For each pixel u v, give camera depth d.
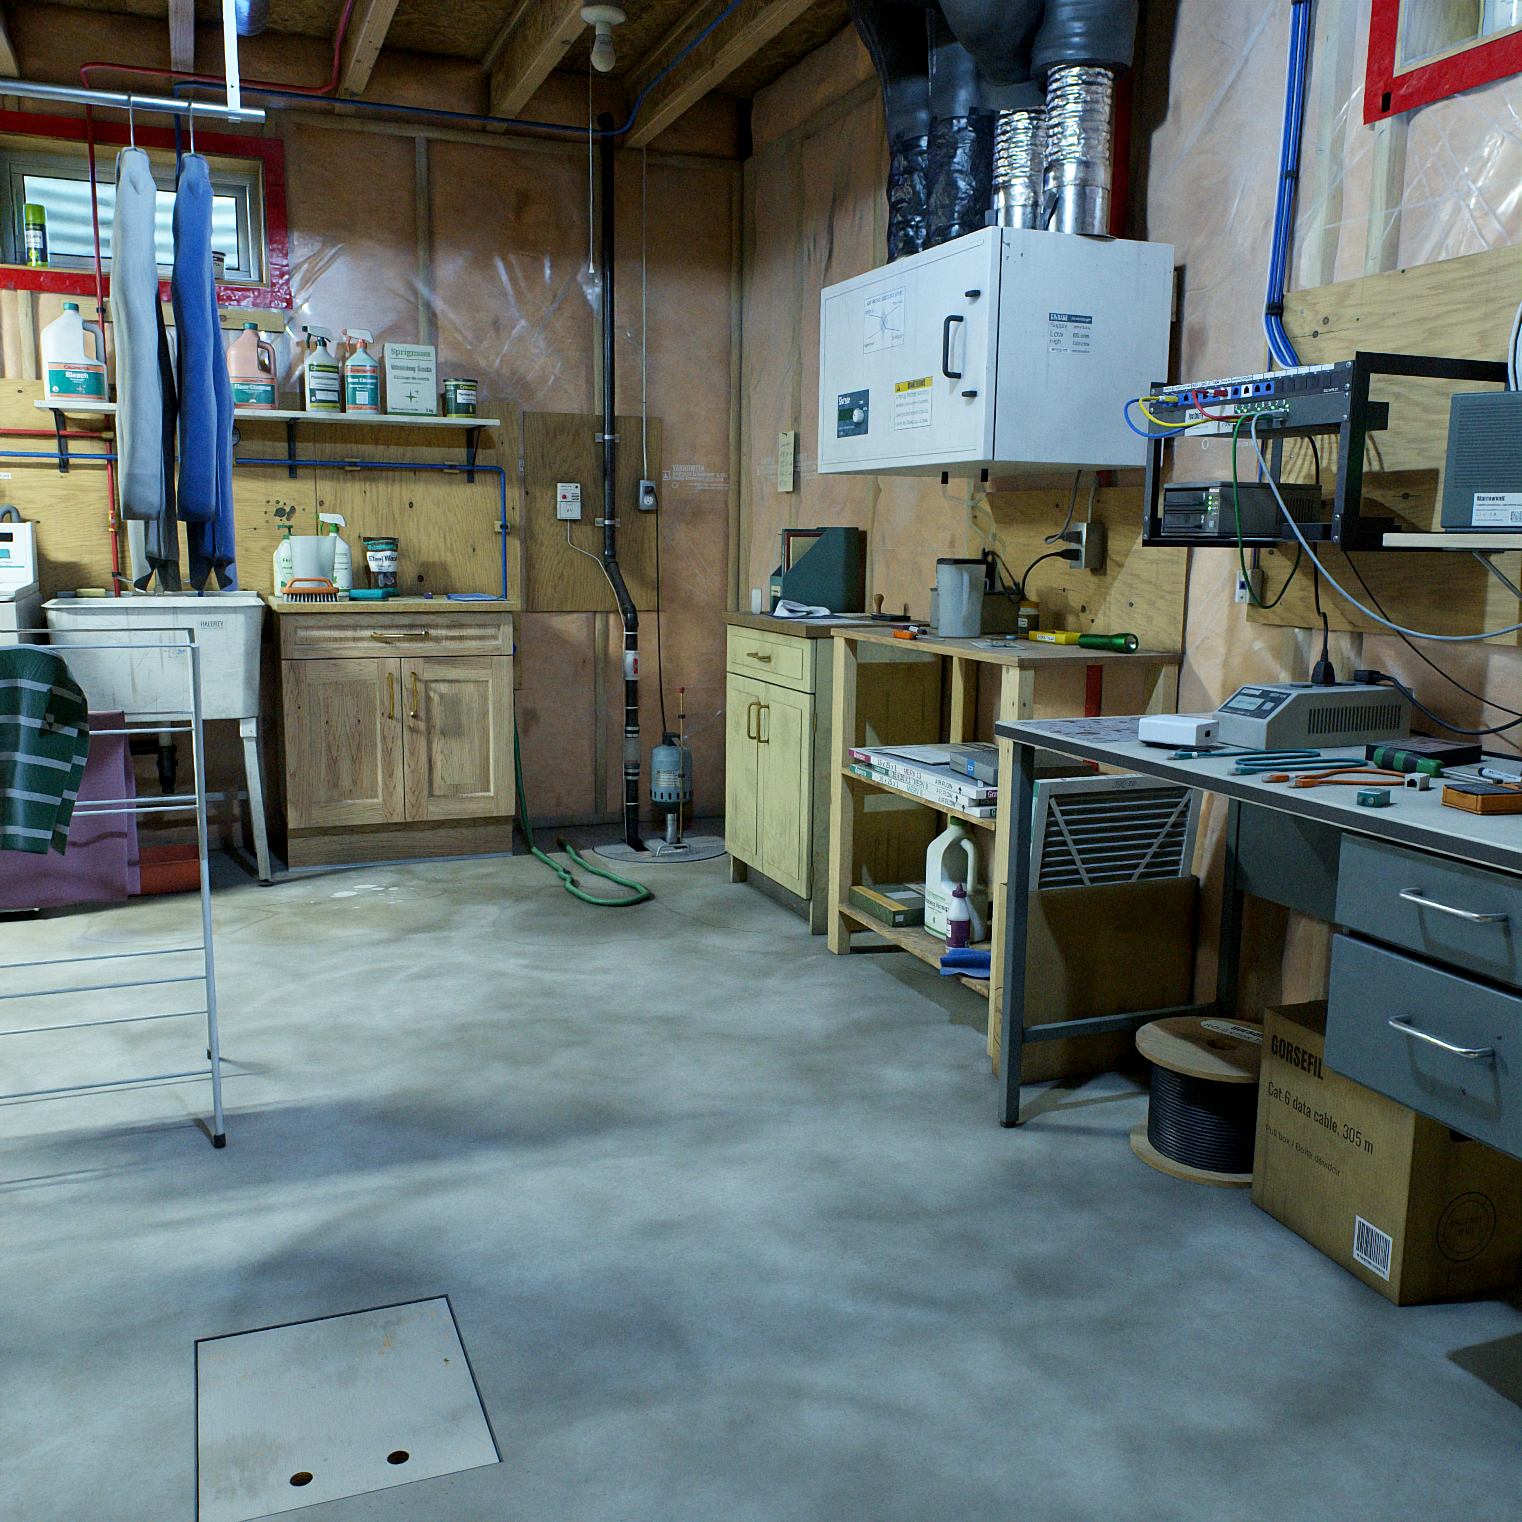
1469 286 2.251
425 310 4.819
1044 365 2.794
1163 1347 1.931
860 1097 2.775
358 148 4.668
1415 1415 1.788
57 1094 2.738
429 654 4.533
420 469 4.881
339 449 4.774
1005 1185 2.407
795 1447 1.710
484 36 4.562
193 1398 1.790
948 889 3.330
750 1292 2.057
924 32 3.348
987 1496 1.627
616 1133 2.595
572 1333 1.946
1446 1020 1.660
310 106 4.612
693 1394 1.812
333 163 4.659
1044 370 2.796
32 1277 2.072
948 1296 2.054
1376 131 2.435
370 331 4.762
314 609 4.357
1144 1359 1.902
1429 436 2.337
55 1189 2.347
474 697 4.608
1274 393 2.238
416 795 4.585
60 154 4.497
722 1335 1.946
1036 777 3.083
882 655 3.840
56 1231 2.208
